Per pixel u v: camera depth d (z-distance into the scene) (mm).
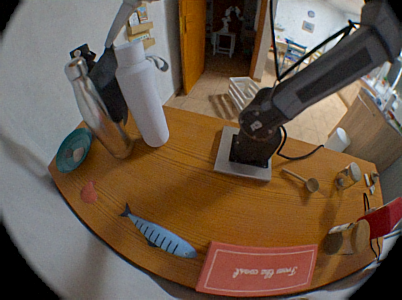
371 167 236
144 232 181
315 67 105
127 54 154
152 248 169
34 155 213
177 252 160
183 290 116
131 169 279
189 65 1702
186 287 130
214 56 3099
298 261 105
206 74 2370
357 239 62
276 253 126
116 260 129
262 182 266
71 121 542
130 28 705
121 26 170
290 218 203
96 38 526
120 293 51
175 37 1383
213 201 242
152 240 173
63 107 468
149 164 292
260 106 175
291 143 336
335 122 1637
